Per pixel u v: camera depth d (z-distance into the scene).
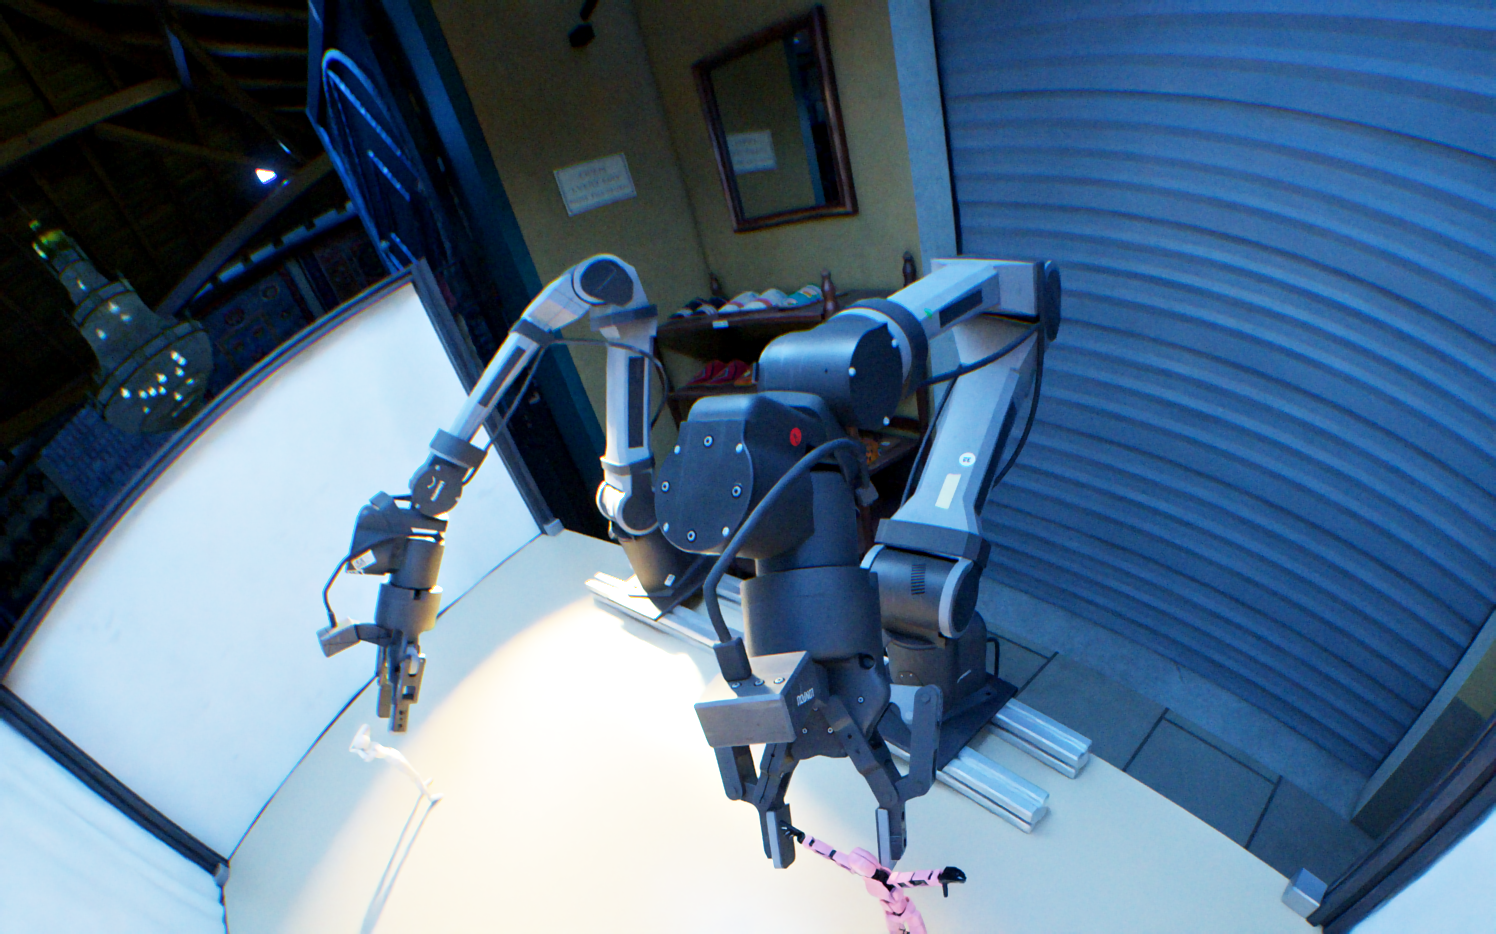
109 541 0.237
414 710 0.736
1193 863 0.482
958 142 0.565
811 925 0.502
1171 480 1.195
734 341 1.326
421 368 0.511
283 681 0.666
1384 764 1.287
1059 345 1.033
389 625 0.457
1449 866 0.285
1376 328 0.496
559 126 0.409
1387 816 1.281
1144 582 1.534
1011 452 1.432
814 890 0.515
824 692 0.292
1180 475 1.167
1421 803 0.299
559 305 0.317
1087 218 0.657
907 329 0.217
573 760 0.622
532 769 0.628
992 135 0.519
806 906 0.509
